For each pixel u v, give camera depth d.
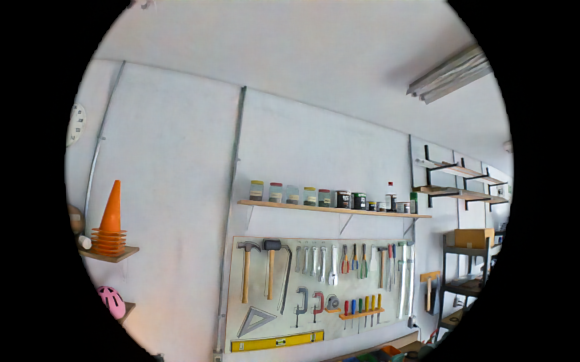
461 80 0.917
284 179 1.332
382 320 1.396
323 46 0.956
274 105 1.402
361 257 1.420
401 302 1.450
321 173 1.442
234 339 1.035
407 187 1.736
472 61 0.780
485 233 1.445
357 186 1.536
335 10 0.758
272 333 1.113
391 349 1.332
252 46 0.987
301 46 0.968
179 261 1.032
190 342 0.965
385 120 1.635
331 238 1.380
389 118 1.595
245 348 1.033
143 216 1.006
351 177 1.530
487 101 1.153
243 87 1.342
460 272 1.864
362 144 1.627
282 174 1.333
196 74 1.225
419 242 1.685
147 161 1.059
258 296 1.128
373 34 0.850
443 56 0.895
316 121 1.505
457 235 1.680
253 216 1.219
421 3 0.654
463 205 2.046
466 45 0.782
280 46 0.978
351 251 1.398
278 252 1.216
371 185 1.587
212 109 1.241
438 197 1.884
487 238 1.366
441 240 1.805
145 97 1.106
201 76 1.245
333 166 1.489
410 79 1.110
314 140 1.469
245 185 1.234
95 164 0.952
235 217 1.180
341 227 1.420
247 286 1.074
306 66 1.108
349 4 0.724
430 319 1.606
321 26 0.843
